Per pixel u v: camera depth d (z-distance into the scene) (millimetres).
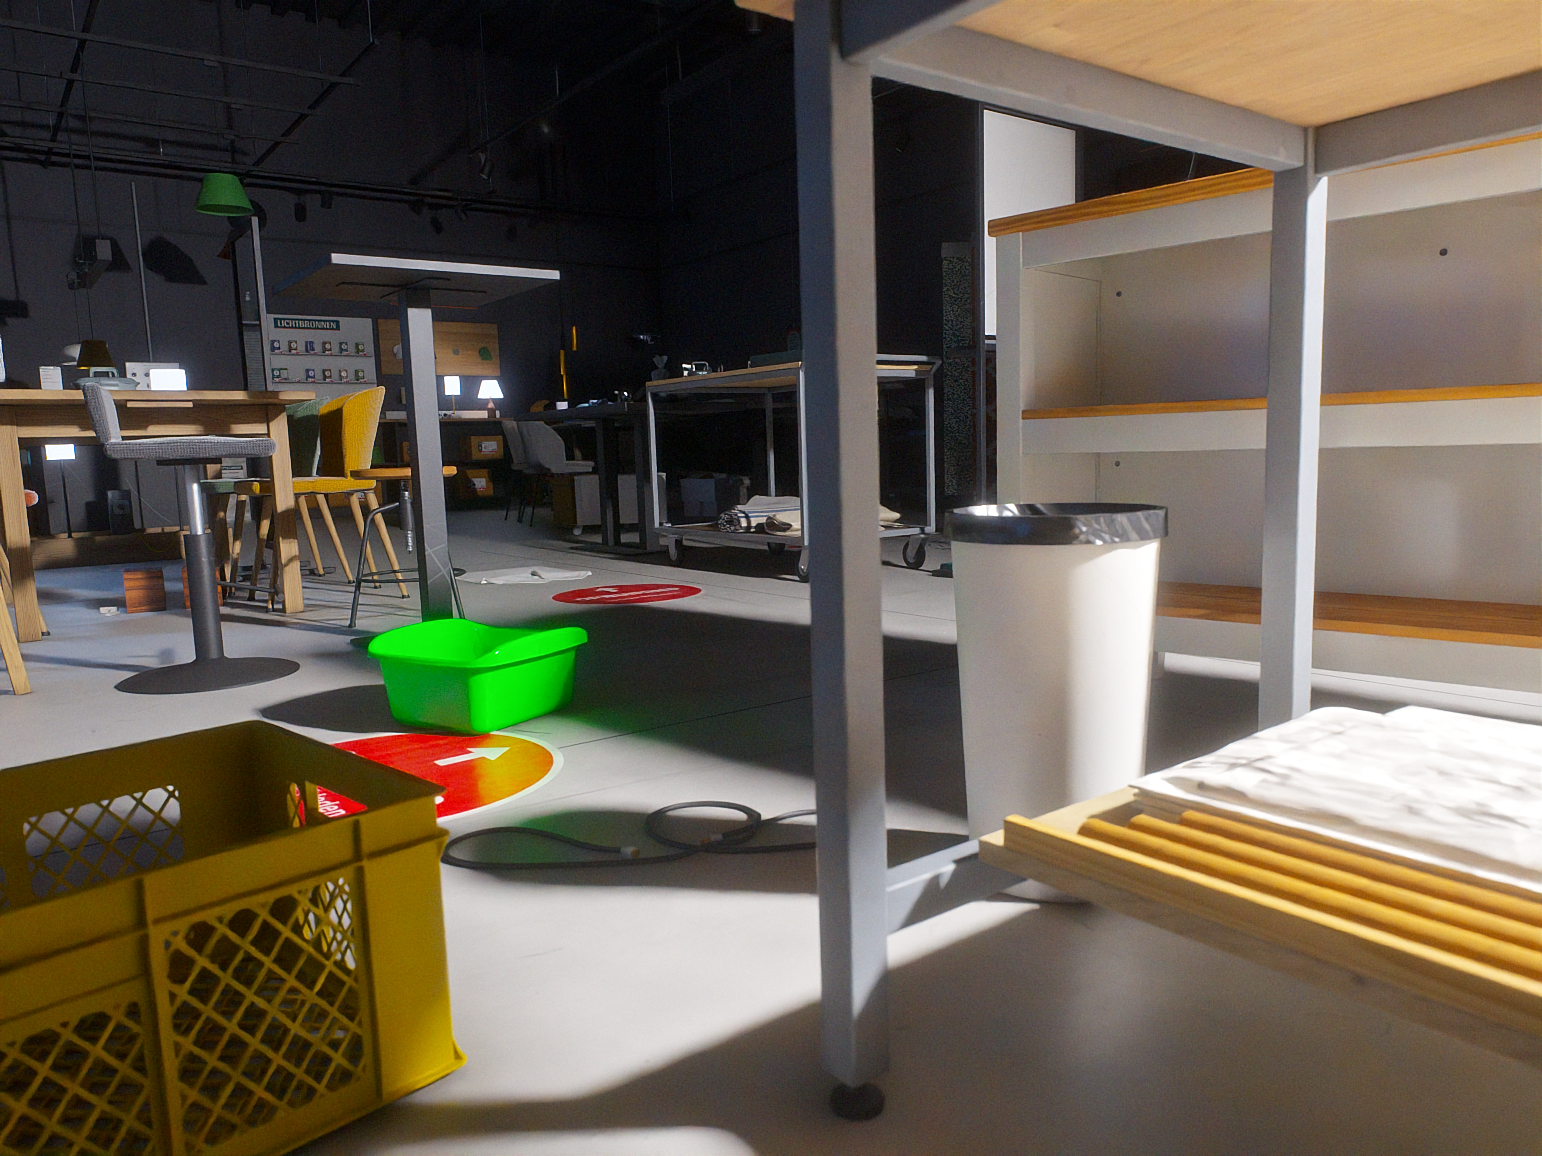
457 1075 934
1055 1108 861
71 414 3416
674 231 12316
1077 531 1152
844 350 774
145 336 9616
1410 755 948
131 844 1533
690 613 3533
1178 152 7173
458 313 11280
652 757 1885
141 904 745
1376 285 1725
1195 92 1004
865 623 808
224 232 9920
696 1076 921
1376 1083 880
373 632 3353
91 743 2106
